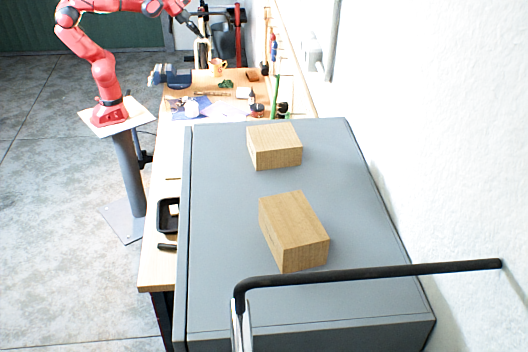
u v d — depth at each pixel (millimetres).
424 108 708
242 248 812
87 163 3692
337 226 857
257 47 3666
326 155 1028
